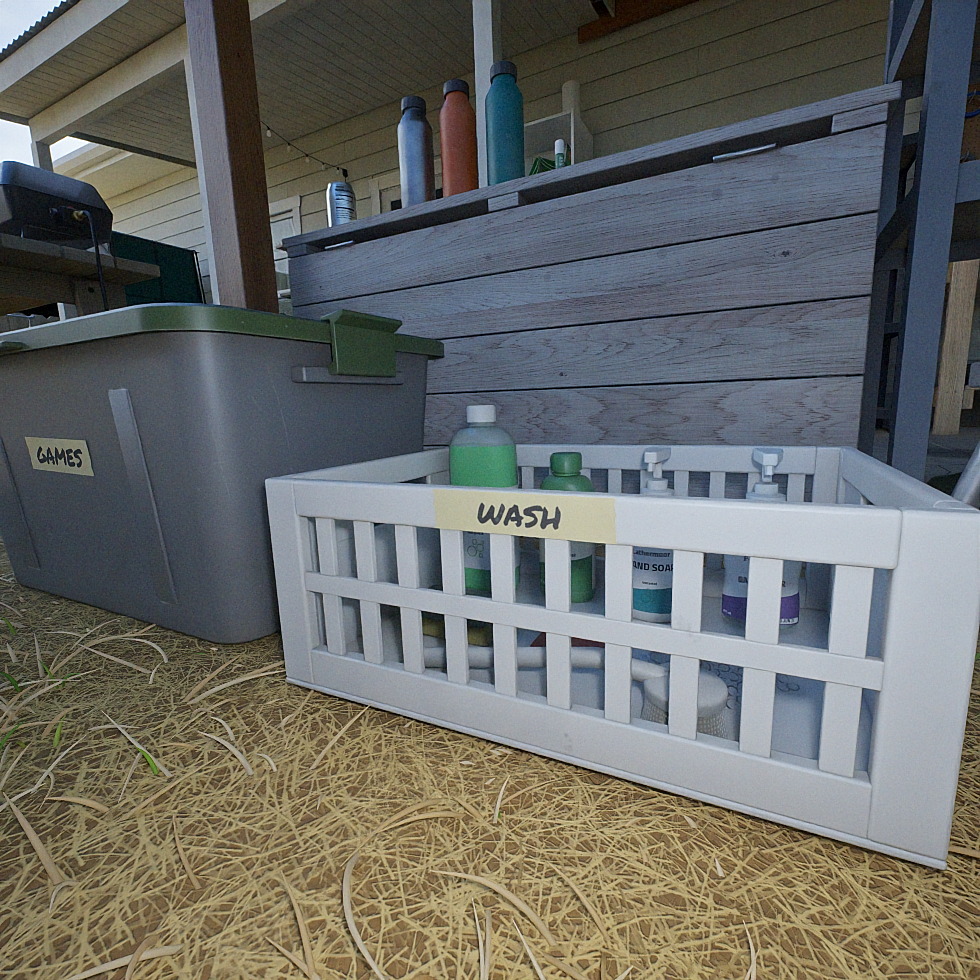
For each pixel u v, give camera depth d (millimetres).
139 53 3193
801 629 446
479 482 527
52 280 1746
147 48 3153
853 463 395
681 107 3246
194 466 433
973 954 201
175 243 5743
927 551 207
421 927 218
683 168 820
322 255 1110
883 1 2737
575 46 3479
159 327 382
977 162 642
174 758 330
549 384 919
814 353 727
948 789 217
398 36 3311
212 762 325
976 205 770
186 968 205
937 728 215
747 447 488
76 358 474
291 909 228
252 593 475
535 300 905
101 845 265
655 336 822
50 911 231
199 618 484
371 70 3679
